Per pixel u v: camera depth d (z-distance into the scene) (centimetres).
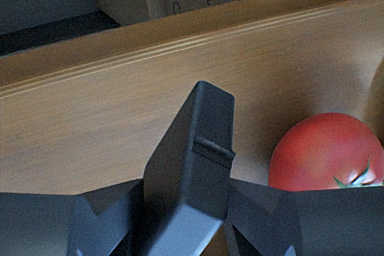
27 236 9.6
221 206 14.2
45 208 9.9
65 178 26.1
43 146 25.0
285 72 29.3
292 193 10.3
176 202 14.0
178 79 26.7
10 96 23.5
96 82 25.0
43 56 25.6
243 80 28.3
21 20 118.0
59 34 114.2
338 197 10.2
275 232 11.3
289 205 10.4
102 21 118.6
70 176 26.2
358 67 31.4
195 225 14.3
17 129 24.2
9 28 117.5
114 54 25.2
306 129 28.0
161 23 28.1
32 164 25.1
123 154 27.0
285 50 28.7
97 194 14.3
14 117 23.9
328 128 27.7
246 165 30.5
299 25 28.5
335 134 27.4
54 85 24.2
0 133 23.9
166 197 14.9
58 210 9.9
